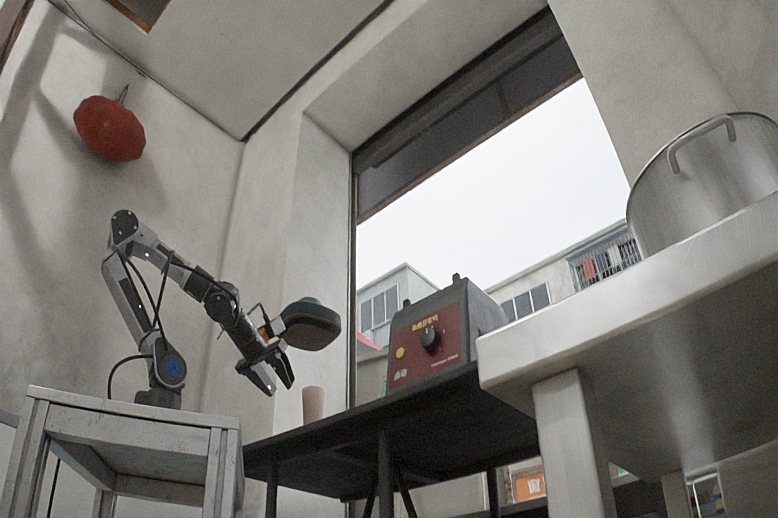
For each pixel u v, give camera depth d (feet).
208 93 8.105
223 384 6.187
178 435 1.999
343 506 5.435
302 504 4.989
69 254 5.599
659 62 3.330
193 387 6.451
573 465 0.875
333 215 7.382
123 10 6.882
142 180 6.920
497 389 1.033
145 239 3.025
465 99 7.914
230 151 8.710
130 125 6.201
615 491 3.154
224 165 8.464
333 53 7.746
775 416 1.489
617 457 1.651
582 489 0.843
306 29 7.260
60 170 5.833
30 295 5.012
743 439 1.712
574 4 4.232
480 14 6.390
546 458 0.921
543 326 0.974
